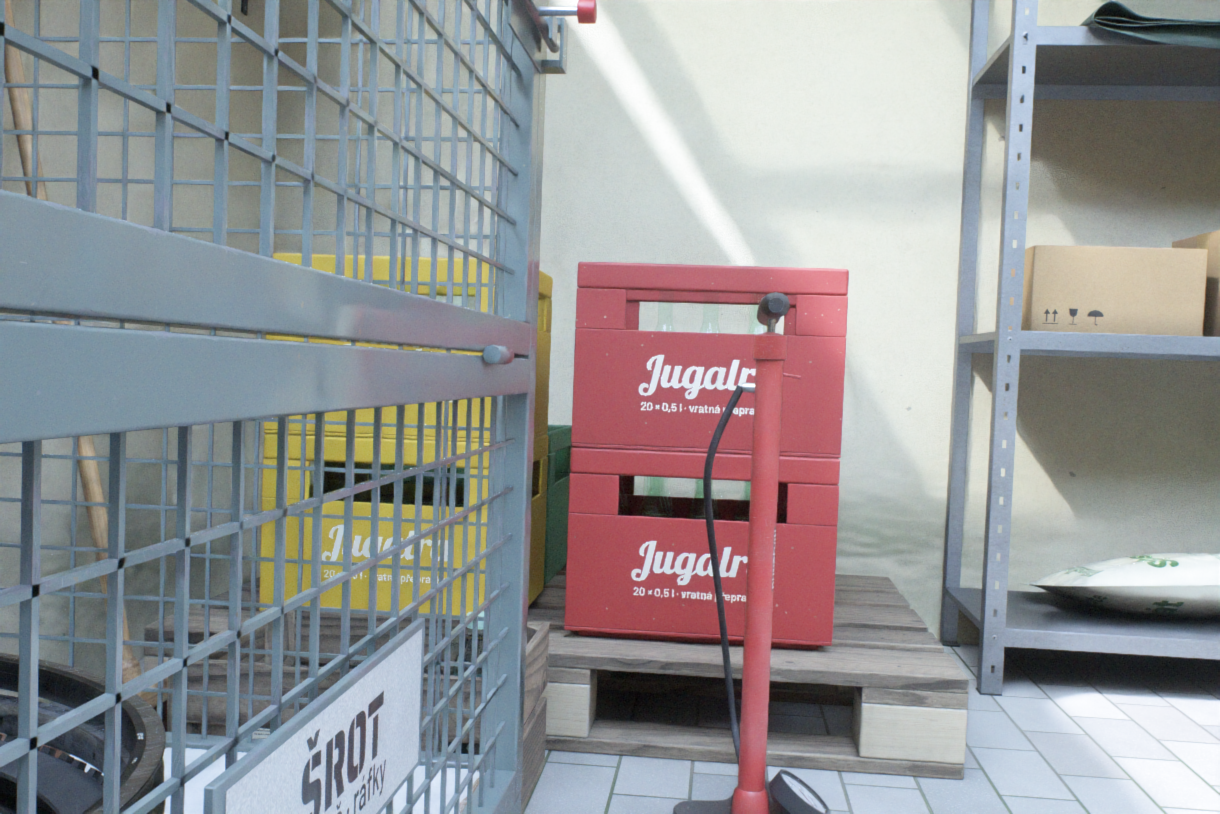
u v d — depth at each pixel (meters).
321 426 0.609
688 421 1.700
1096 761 1.692
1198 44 1.939
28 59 1.665
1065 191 2.367
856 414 2.430
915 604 2.432
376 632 0.724
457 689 0.955
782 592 1.694
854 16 2.398
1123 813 1.489
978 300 2.394
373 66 0.675
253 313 0.484
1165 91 2.331
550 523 2.103
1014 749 1.734
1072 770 1.649
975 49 2.371
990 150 2.380
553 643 1.694
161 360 0.407
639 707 1.878
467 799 1.029
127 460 1.239
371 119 0.670
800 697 1.934
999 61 2.201
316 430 0.609
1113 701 2.019
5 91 1.616
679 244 2.455
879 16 2.393
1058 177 2.367
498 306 1.132
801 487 1.685
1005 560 2.017
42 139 1.707
